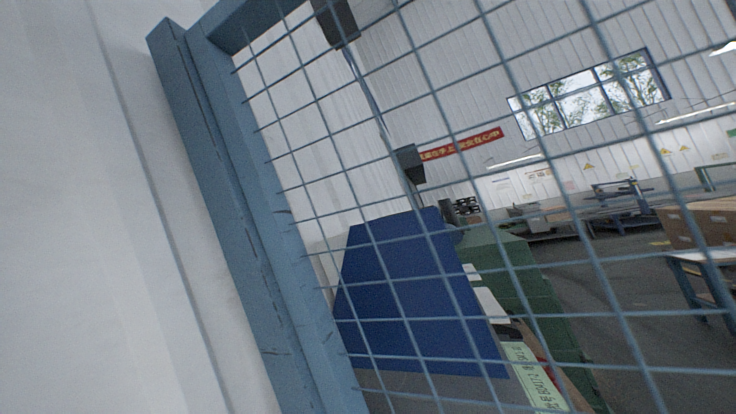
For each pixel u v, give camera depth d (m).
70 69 0.159
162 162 0.206
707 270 1.321
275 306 0.188
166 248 0.170
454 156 5.017
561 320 0.968
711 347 1.300
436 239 0.251
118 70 0.202
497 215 4.805
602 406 0.952
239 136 0.195
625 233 3.449
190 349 0.159
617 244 3.213
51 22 0.160
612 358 1.377
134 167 0.171
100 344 0.132
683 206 0.106
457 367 0.257
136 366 0.142
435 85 5.025
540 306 0.992
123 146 0.170
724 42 0.098
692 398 1.063
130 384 0.137
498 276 1.044
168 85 0.210
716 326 1.436
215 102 0.202
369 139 1.500
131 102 0.201
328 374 0.184
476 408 0.223
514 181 4.637
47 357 0.115
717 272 0.104
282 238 0.190
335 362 0.190
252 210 0.198
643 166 3.888
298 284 0.187
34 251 0.124
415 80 5.177
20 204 0.126
